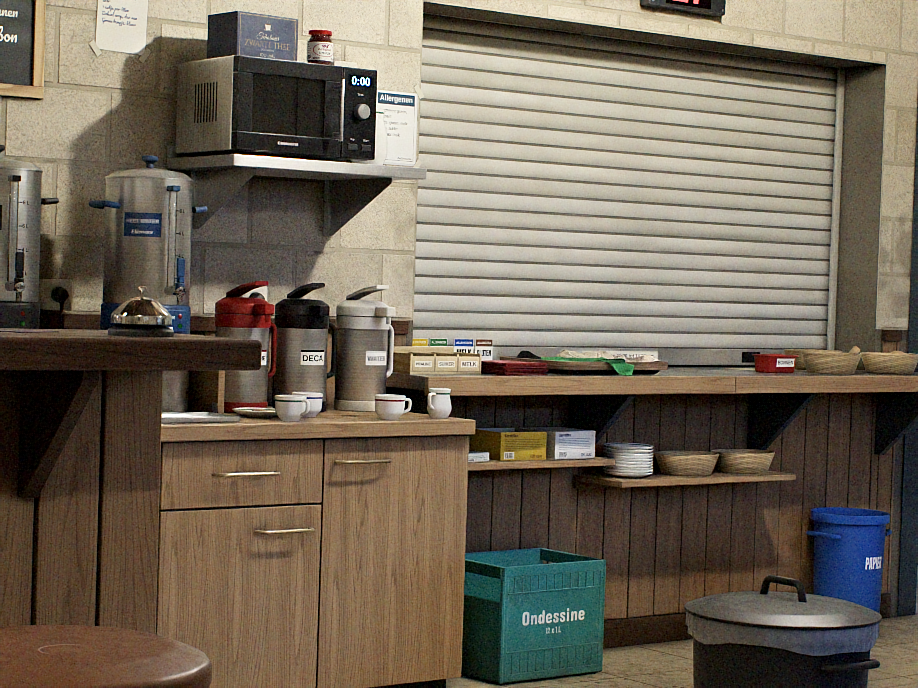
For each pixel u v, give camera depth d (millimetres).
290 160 5360
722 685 3978
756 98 7207
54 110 5339
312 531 5132
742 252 7198
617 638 6596
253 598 5075
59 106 5347
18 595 2695
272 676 5119
